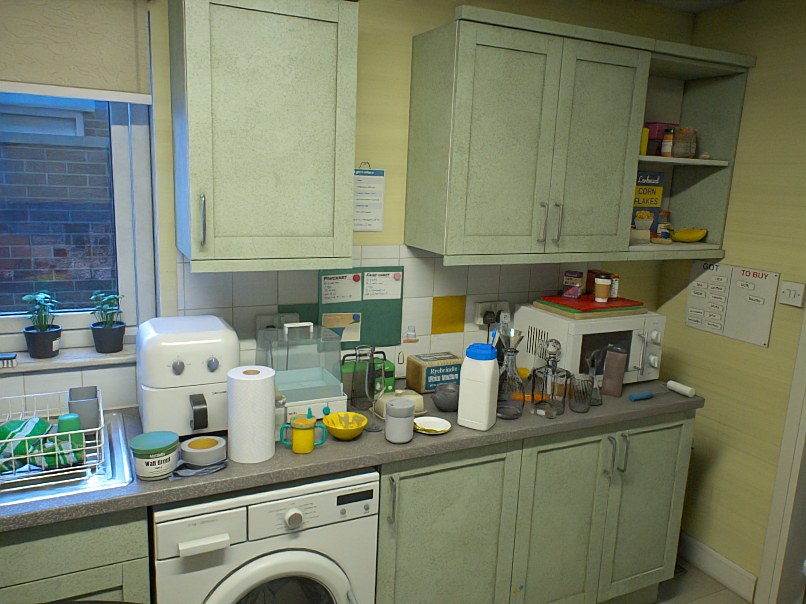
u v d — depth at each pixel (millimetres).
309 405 1956
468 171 2067
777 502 2520
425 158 2178
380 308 2357
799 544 2542
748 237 2587
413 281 2405
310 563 1717
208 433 1861
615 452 2247
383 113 2226
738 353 2653
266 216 1806
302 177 1830
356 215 2252
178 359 1728
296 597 2132
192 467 1616
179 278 2028
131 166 2051
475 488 2007
